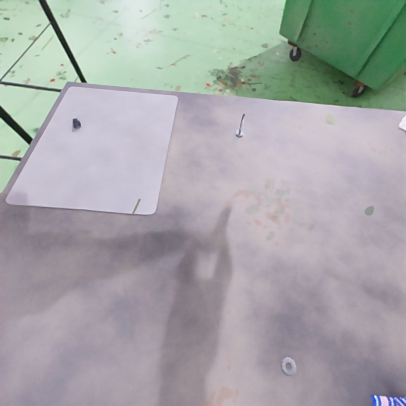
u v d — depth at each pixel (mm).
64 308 349
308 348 342
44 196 433
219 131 541
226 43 1848
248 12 2111
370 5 1179
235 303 366
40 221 412
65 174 459
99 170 468
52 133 507
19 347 324
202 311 357
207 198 454
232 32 1932
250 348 338
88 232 407
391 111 610
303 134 552
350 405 314
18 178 448
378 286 391
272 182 480
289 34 1588
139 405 301
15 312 343
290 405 310
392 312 372
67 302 353
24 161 471
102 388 307
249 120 564
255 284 381
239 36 1909
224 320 353
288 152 522
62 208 426
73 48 1695
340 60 1442
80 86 589
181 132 533
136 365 320
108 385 309
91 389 306
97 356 323
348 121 583
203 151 510
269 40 1905
